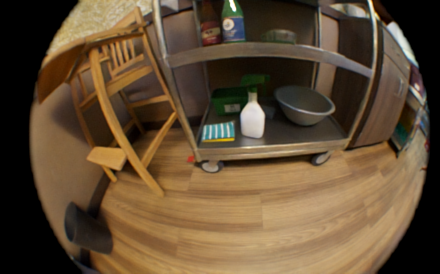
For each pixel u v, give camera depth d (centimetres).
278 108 67.1
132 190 55.4
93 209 35.3
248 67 67.4
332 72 60.7
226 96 59.7
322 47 51.3
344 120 59.2
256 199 50.1
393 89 20.8
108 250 20.8
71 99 27.1
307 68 63.0
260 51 24.1
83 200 30.0
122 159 35.4
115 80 32.3
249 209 47.0
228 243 36.5
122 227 36.7
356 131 48.2
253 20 48.2
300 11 39.0
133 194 53.4
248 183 56.8
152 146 52.9
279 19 45.7
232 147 45.2
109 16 28.9
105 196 49.2
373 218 21.7
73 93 23.8
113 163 33.9
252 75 36.8
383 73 19.7
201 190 56.1
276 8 41.1
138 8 26.6
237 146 45.3
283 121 57.5
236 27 25.2
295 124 54.9
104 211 40.7
